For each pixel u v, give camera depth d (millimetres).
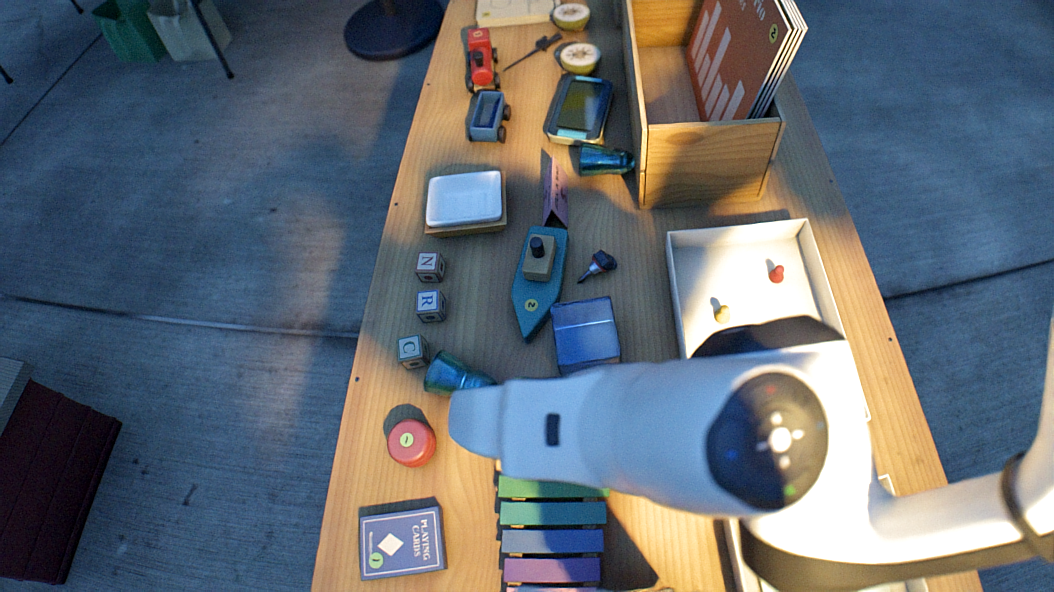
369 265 1438
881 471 513
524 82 1020
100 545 748
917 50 2313
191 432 998
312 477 978
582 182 846
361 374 583
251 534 856
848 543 231
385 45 2137
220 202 1544
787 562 237
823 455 219
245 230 1476
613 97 997
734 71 811
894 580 210
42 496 693
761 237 762
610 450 268
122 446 930
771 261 740
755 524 260
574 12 1127
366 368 590
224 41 2161
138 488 868
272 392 1116
